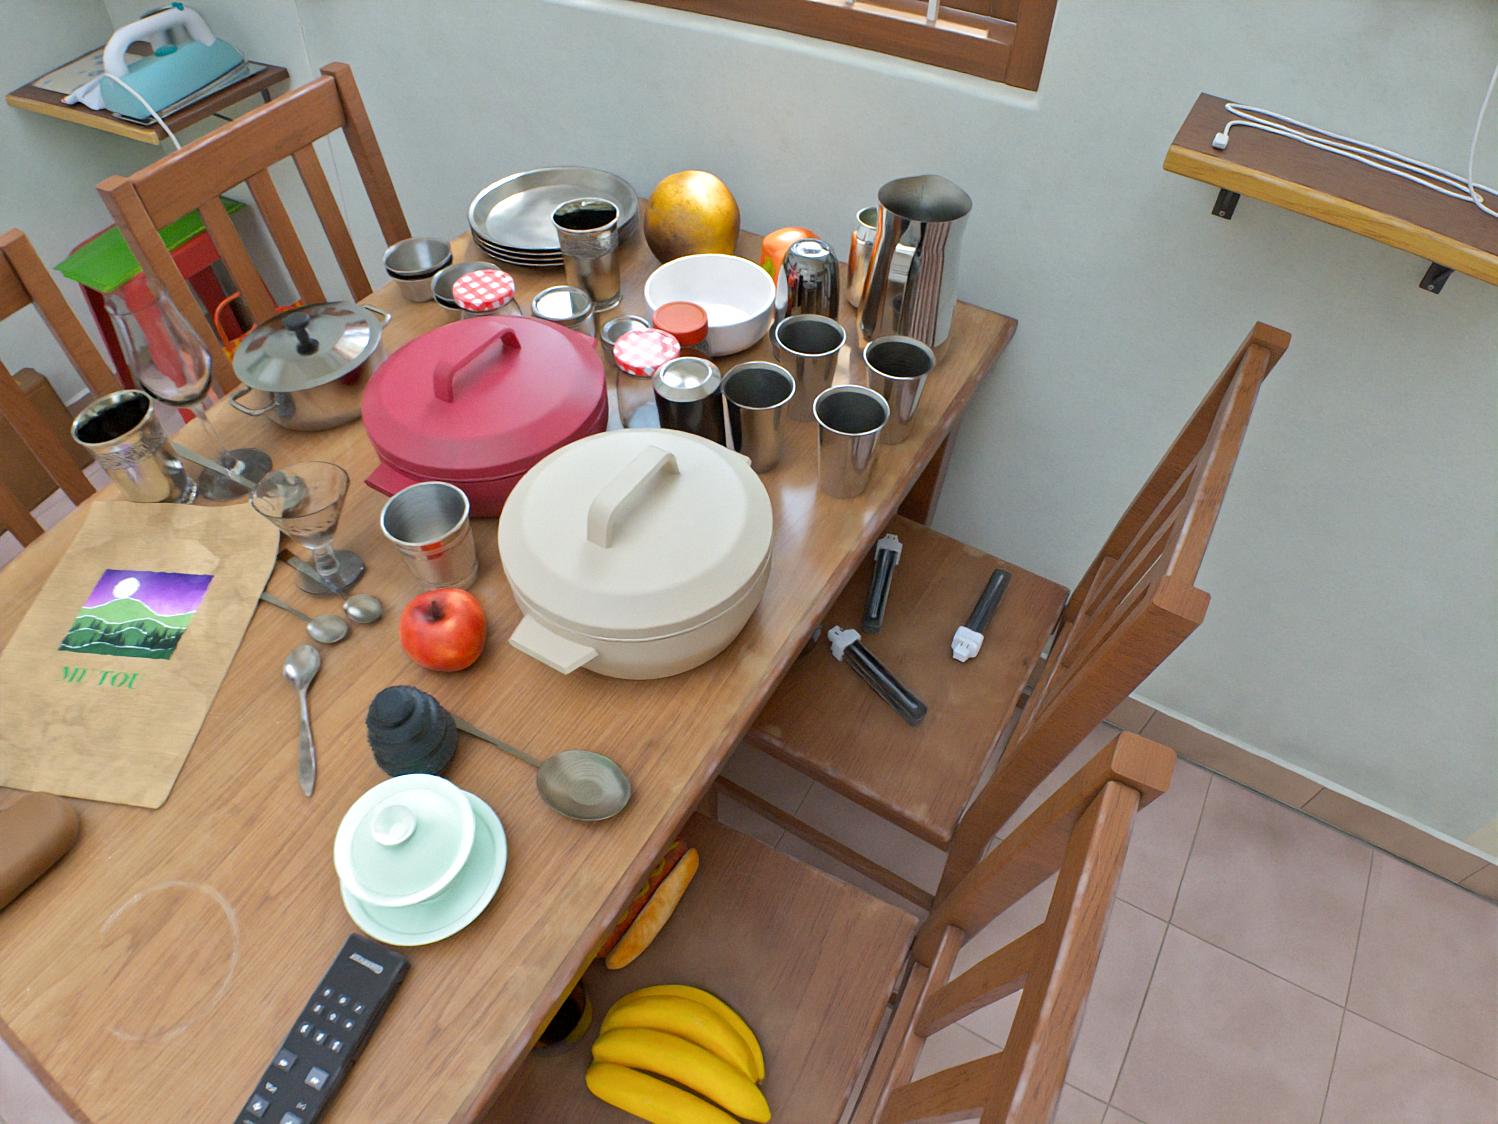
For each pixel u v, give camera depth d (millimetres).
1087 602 1033
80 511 857
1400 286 855
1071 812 569
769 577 821
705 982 876
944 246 897
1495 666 1090
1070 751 762
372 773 686
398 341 1037
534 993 587
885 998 870
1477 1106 1164
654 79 1148
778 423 854
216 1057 548
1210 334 1008
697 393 807
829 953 896
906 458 927
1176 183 910
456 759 697
